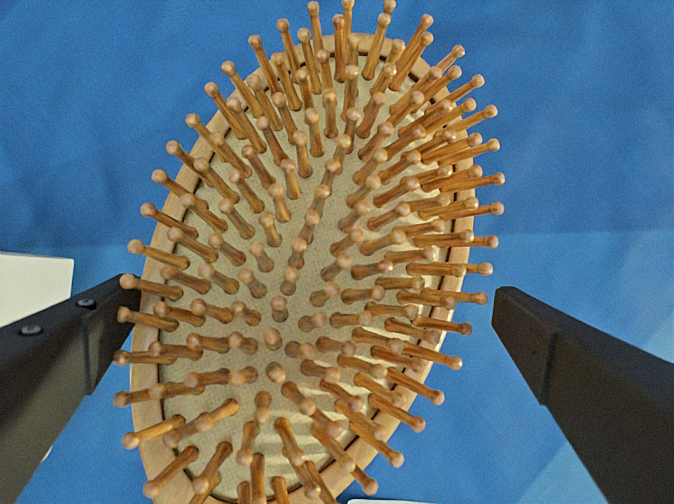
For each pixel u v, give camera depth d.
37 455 0.083
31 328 0.087
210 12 0.311
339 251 0.123
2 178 0.302
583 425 0.090
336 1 0.315
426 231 0.123
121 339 0.115
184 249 0.132
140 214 0.304
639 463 0.075
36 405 0.082
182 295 0.129
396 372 0.130
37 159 0.303
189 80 0.309
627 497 0.078
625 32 0.321
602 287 0.313
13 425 0.076
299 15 0.313
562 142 0.317
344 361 0.121
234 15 0.312
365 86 0.142
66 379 0.092
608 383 0.084
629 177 0.317
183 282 0.117
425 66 0.154
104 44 0.308
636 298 0.314
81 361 0.098
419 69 0.153
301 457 0.104
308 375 0.120
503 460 0.306
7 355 0.077
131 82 0.307
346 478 0.126
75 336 0.095
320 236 0.127
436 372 0.307
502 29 0.318
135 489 0.297
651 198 0.317
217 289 0.125
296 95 0.136
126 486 0.297
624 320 0.313
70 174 0.303
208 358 0.122
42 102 0.305
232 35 0.311
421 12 0.317
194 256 0.130
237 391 0.119
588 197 0.316
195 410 0.121
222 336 0.122
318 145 0.128
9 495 0.076
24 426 0.079
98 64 0.307
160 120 0.307
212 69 0.310
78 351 0.096
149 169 0.305
